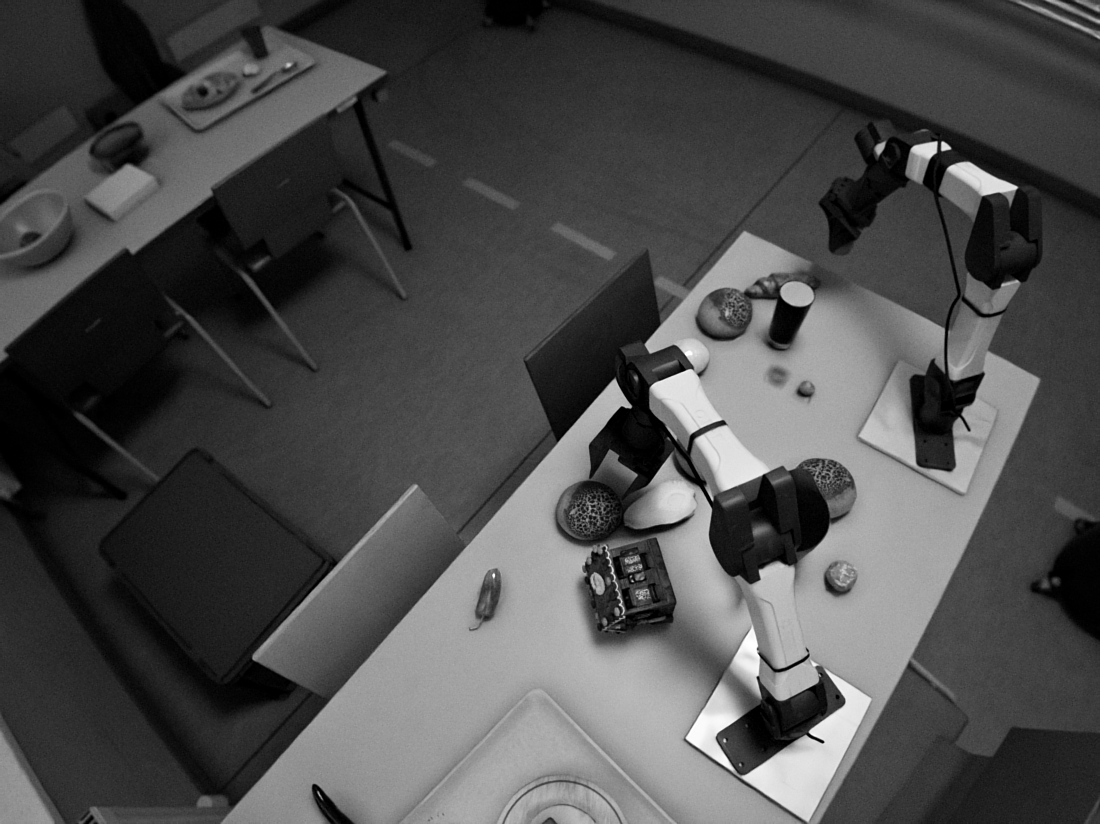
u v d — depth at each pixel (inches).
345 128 119.76
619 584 37.25
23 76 104.09
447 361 88.93
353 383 88.31
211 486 67.40
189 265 103.94
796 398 48.11
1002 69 89.31
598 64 123.77
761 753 35.33
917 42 95.41
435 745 37.82
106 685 62.79
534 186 106.21
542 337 89.72
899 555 41.30
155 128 75.61
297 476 81.45
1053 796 32.68
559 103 117.84
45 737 45.94
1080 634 62.98
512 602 41.98
